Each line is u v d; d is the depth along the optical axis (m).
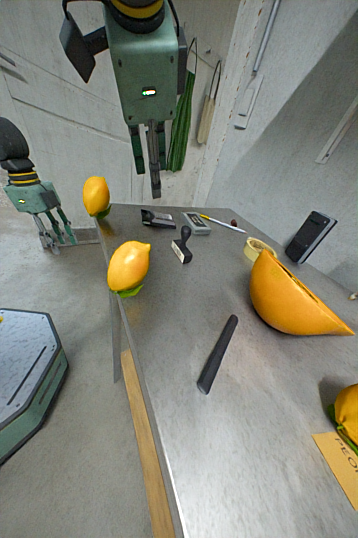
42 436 0.780
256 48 0.632
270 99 0.604
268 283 0.251
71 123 1.233
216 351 0.214
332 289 0.462
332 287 0.470
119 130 1.393
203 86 2.054
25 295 1.195
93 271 1.508
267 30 0.577
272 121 0.604
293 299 0.222
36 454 0.748
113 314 0.631
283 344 0.277
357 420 0.189
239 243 0.521
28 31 1.004
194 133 2.276
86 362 1.000
